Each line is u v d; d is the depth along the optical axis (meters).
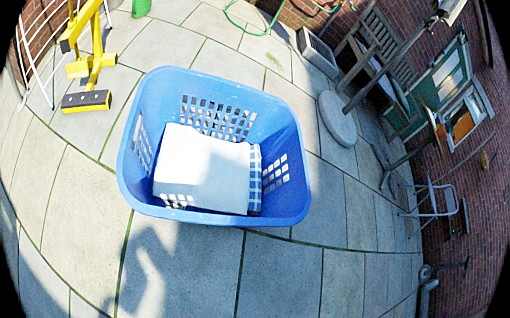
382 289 0.927
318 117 1.226
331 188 1.014
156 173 0.517
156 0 0.984
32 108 0.280
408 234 1.452
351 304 0.766
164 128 0.634
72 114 0.465
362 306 0.793
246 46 1.172
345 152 1.238
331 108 1.242
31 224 0.189
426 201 1.843
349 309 0.748
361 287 0.844
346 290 0.789
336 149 1.189
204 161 0.625
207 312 0.505
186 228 0.594
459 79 1.131
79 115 0.488
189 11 1.077
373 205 1.198
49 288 0.169
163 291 0.467
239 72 1.026
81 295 0.280
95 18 0.402
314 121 1.182
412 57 1.430
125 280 0.412
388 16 1.231
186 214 0.366
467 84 1.022
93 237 0.398
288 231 0.777
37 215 0.232
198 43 0.975
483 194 0.645
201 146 0.637
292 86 1.221
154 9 0.934
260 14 1.527
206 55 0.963
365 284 0.867
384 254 1.070
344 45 1.612
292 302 0.649
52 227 0.283
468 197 0.974
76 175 0.422
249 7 1.500
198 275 0.548
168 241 0.545
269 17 1.587
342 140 1.199
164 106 0.568
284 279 0.679
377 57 1.664
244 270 0.628
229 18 1.218
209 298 0.530
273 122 0.707
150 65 0.763
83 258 0.343
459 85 1.184
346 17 1.450
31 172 0.245
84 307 0.266
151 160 0.580
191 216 0.370
